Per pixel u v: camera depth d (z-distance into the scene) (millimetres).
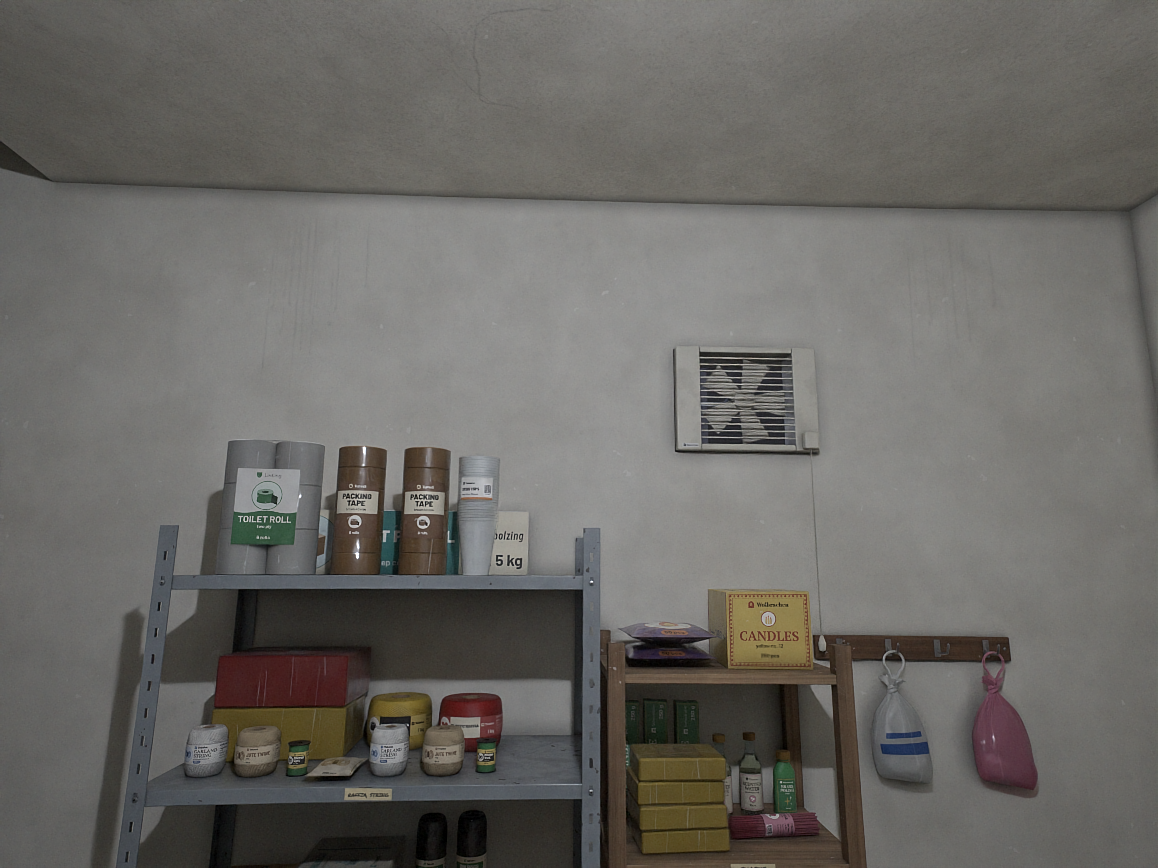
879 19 1479
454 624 1941
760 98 1717
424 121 1811
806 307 2154
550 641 1944
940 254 2204
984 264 2203
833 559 2018
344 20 1488
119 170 2055
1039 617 2013
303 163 2003
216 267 2097
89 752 1848
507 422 2050
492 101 1732
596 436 2054
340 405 2038
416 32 1517
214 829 1796
